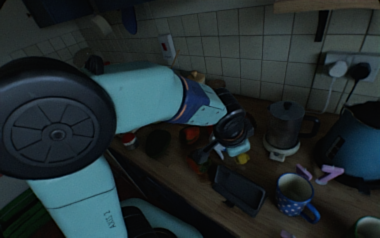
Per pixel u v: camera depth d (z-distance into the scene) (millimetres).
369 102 428
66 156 102
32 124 85
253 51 729
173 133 793
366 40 495
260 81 801
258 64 752
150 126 870
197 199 529
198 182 574
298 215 440
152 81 134
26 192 1597
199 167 553
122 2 613
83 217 136
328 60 560
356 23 486
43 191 109
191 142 688
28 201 1628
